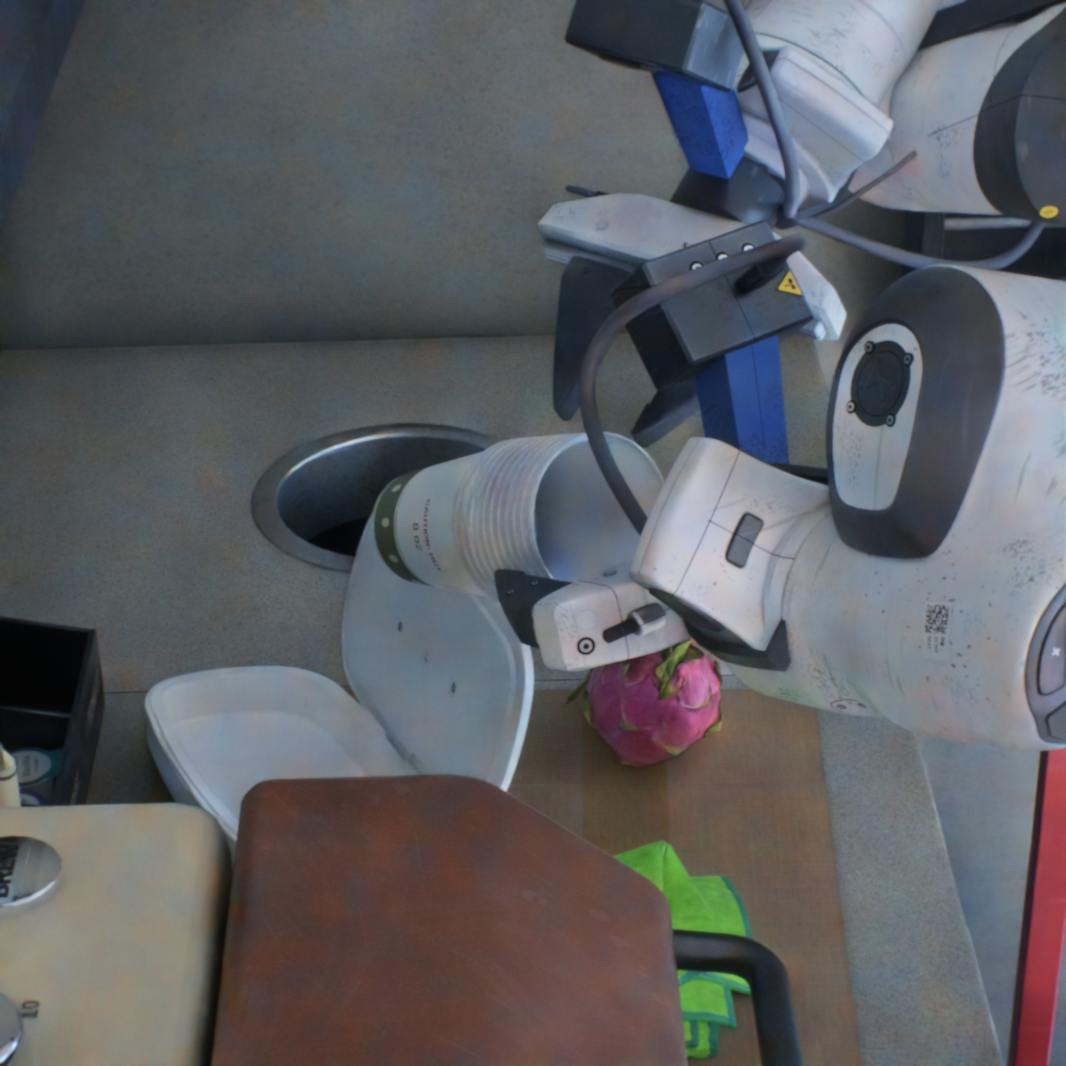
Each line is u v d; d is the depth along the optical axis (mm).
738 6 1147
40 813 795
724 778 1445
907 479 946
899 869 1381
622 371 1875
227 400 1848
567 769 1455
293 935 737
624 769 1454
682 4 1134
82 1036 708
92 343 1929
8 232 1881
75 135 1843
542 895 773
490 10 1804
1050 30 1252
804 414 1815
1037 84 1237
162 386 1868
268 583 1637
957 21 1297
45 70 1070
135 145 1849
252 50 1814
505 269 1906
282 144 1851
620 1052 738
